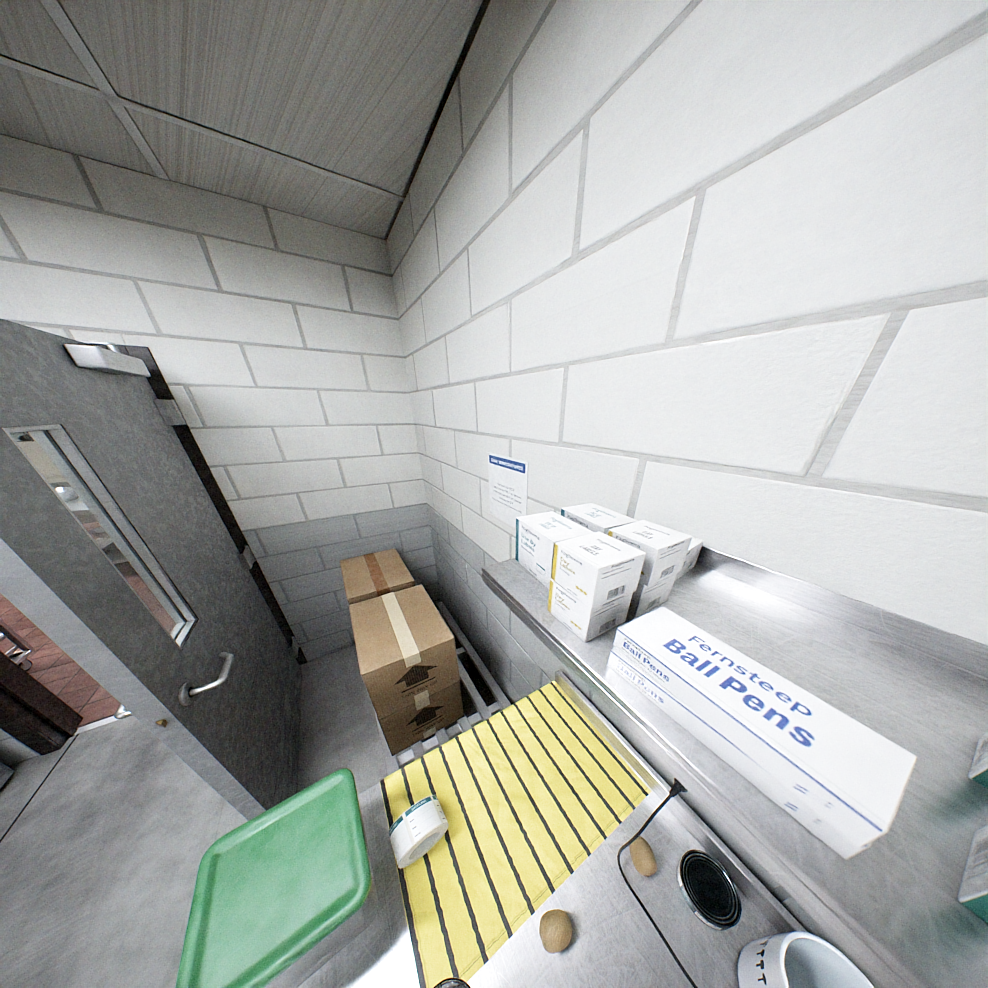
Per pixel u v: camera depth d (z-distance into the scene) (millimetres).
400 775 645
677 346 393
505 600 382
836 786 143
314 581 1615
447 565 1725
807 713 178
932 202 220
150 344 1004
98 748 1329
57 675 1691
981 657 250
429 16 522
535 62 459
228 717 875
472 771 655
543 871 513
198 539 1009
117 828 1076
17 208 797
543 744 709
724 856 505
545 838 553
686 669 207
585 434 565
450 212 763
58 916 889
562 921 442
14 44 565
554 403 618
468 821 575
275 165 842
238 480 1272
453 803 601
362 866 416
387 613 1134
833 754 156
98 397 737
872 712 223
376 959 430
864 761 153
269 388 1205
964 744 202
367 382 1372
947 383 233
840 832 147
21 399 539
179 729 690
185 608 839
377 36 550
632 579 279
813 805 150
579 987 410
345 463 1461
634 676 238
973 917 133
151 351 1011
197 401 1114
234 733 881
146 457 858
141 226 904
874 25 221
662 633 241
